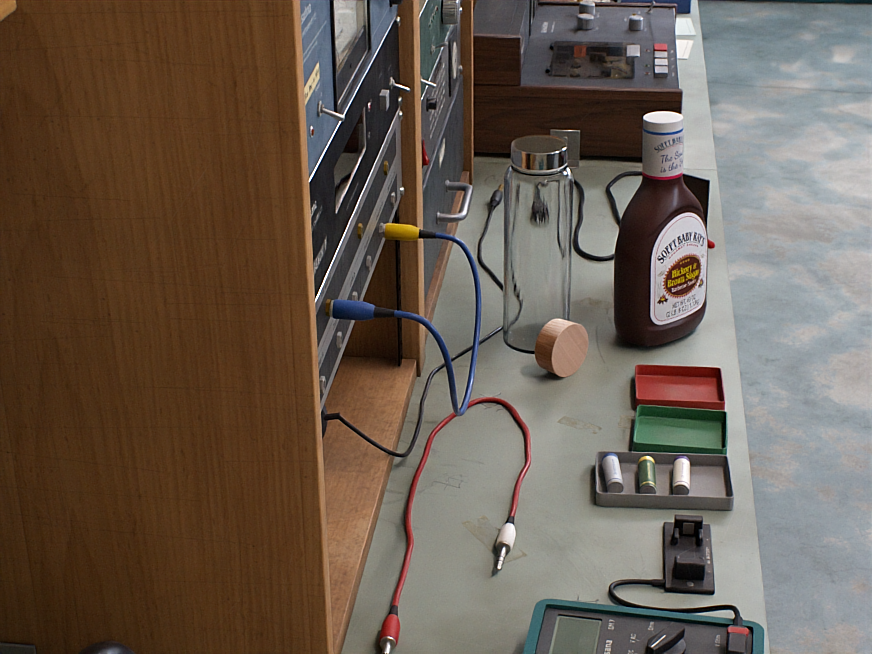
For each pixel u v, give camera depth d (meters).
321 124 1.076
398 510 1.369
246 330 1.003
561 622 1.176
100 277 0.999
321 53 1.065
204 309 1.000
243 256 0.980
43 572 1.111
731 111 4.896
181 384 1.027
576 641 1.156
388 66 1.372
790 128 4.750
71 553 1.100
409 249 1.523
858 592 2.657
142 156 0.958
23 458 1.069
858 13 5.896
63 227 0.986
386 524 1.349
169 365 1.022
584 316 1.705
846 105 4.938
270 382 1.019
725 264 1.823
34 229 0.989
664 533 1.324
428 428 1.494
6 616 1.133
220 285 0.991
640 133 2.100
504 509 1.368
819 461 3.037
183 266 0.988
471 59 1.977
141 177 0.964
